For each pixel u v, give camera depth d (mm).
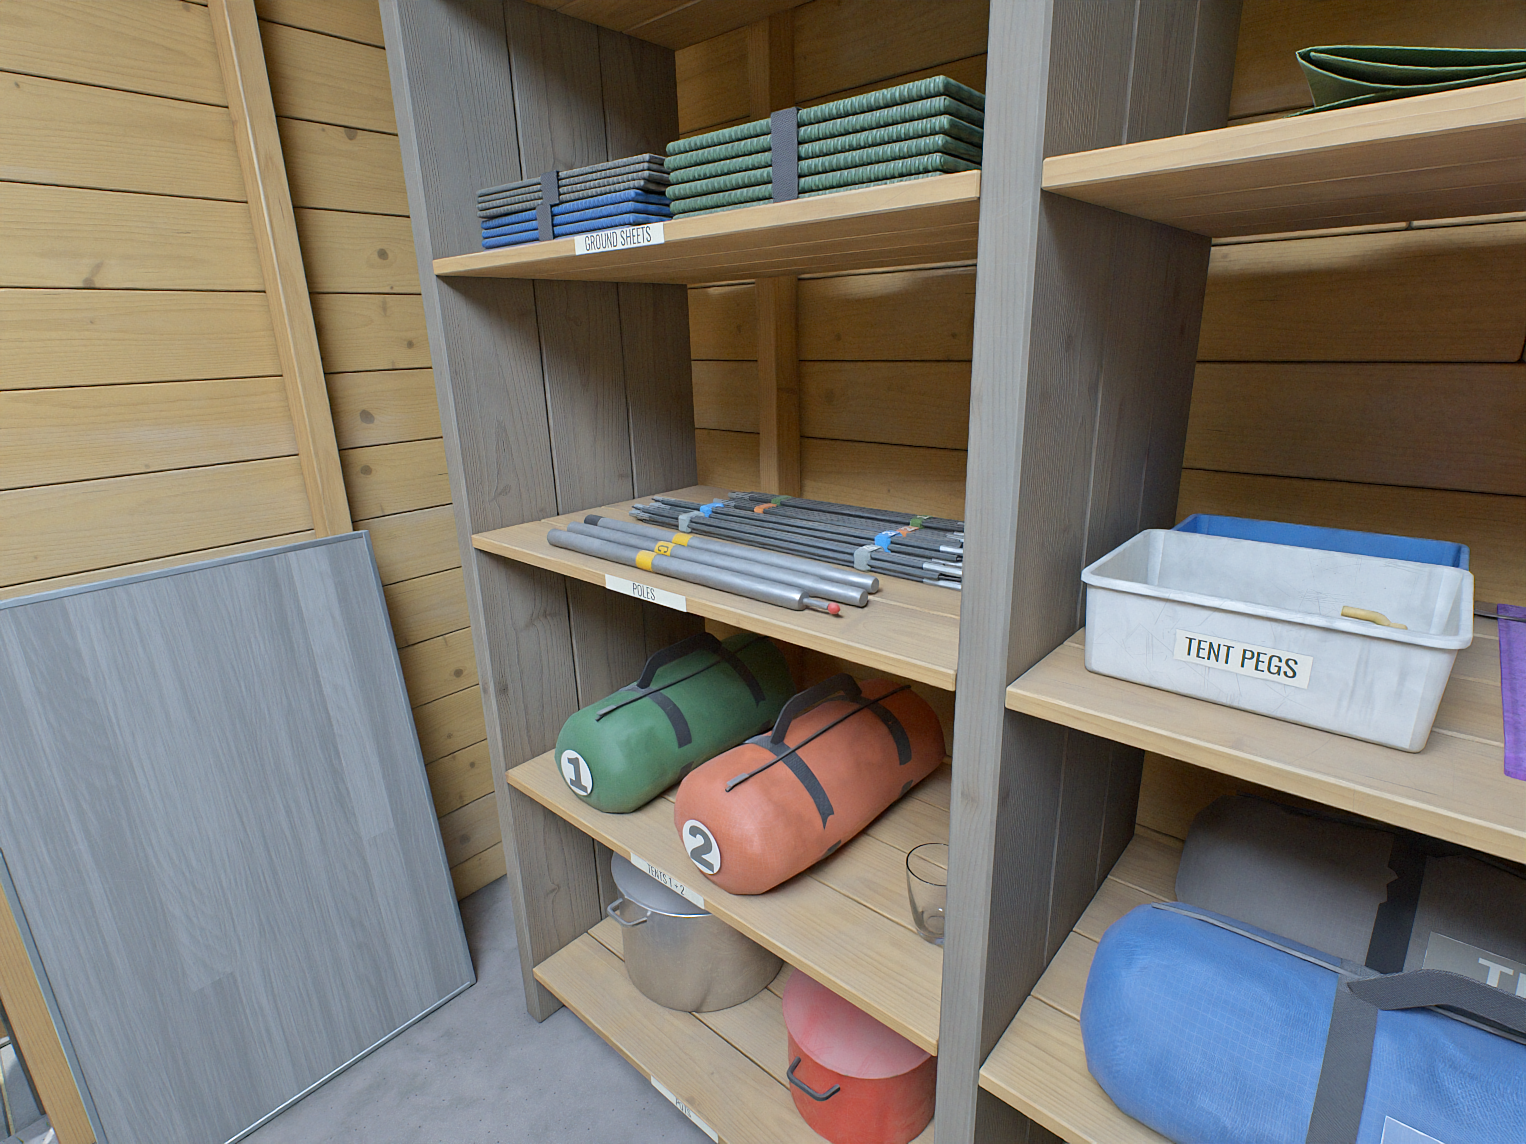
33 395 1135
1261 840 852
